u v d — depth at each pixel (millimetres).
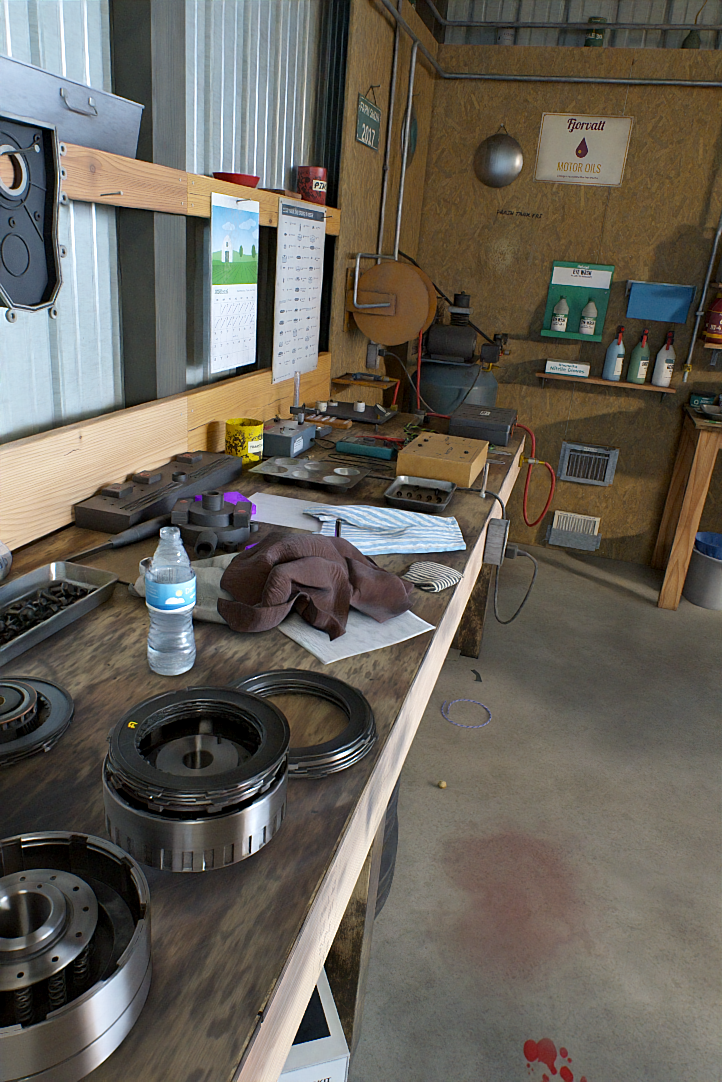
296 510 1729
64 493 1486
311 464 2010
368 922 1361
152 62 1586
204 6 1906
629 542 4165
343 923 1335
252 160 2303
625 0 3500
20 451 1346
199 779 675
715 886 2002
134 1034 571
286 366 2479
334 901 806
